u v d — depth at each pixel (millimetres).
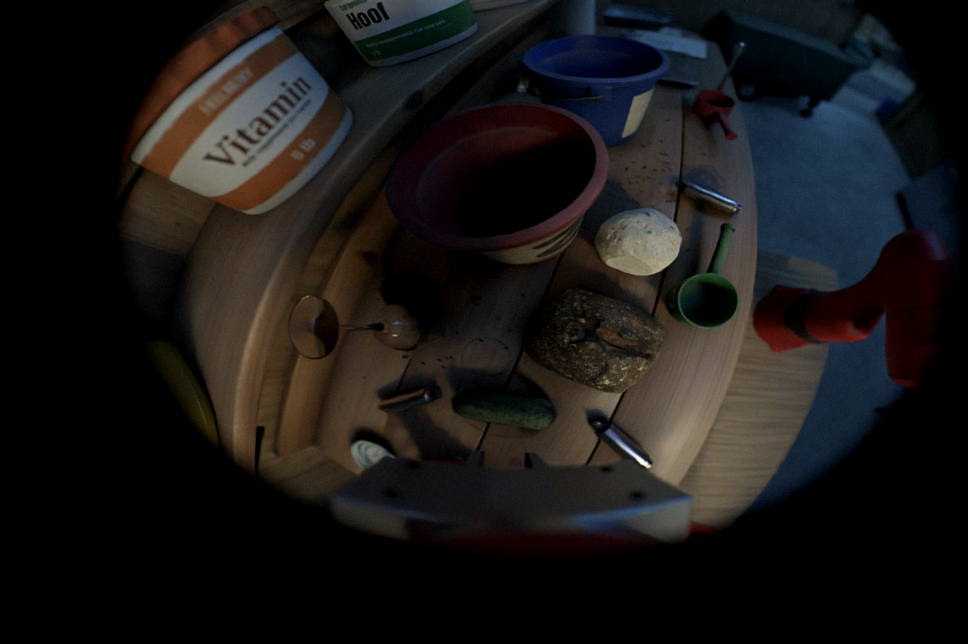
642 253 297
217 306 111
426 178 333
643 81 316
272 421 215
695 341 324
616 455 253
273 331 117
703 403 275
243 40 61
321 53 215
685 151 481
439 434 290
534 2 295
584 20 672
